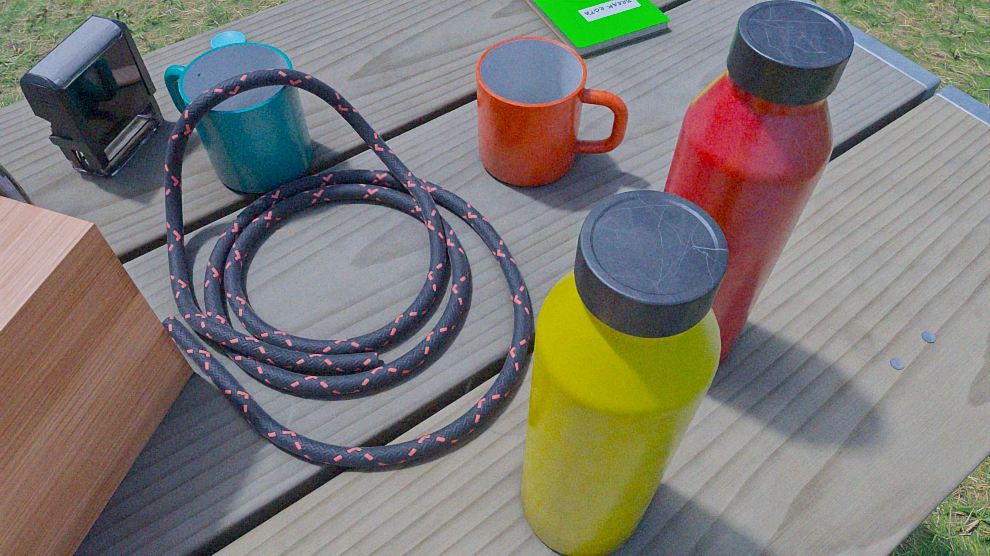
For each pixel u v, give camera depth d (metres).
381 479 0.434
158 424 0.453
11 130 0.614
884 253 0.541
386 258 0.535
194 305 0.494
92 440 0.397
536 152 0.545
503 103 0.513
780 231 0.362
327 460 0.432
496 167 0.570
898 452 0.447
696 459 0.444
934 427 0.457
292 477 0.435
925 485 0.435
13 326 0.325
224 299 0.512
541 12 0.713
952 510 1.157
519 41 0.556
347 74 0.661
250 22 0.708
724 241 0.237
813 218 0.562
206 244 0.541
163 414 0.456
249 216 0.545
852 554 0.410
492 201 0.569
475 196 0.572
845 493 0.431
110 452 0.415
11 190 0.474
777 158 0.324
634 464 0.296
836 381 0.476
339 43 0.689
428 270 0.528
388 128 0.619
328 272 0.527
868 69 0.673
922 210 0.568
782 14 0.314
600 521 0.353
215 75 0.557
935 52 1.899
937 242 0.548
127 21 1.950
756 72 0.304
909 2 2.012
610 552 0.405
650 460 0.297
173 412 0.459
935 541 1.142
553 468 0.325
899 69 0.672
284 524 0.418
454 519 0.421
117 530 0.415
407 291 0.517
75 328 0.363
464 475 0.436
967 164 0.599
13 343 0.327
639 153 0.603
